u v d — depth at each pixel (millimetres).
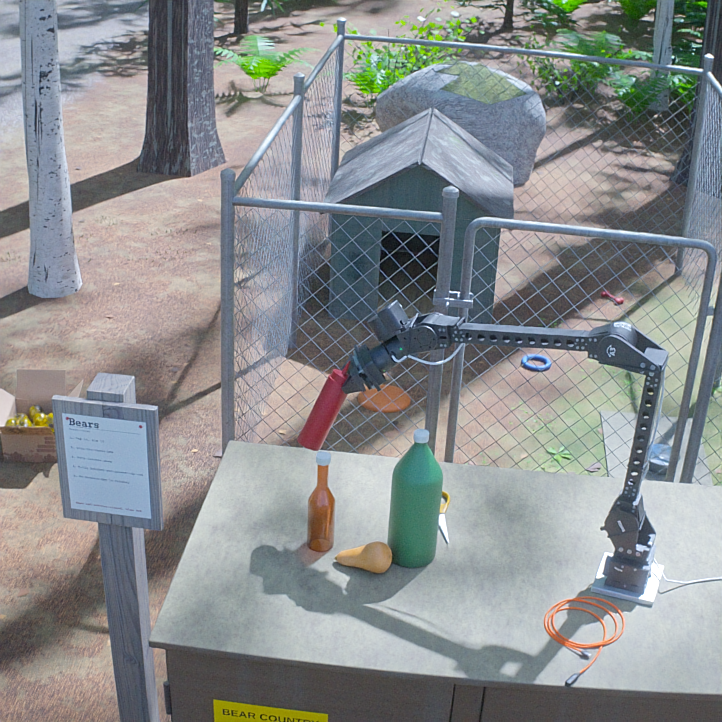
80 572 4047
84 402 2575
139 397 5207
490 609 2381
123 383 2619
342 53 6490
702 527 2676
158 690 3538
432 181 5677
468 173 5911
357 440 4983
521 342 2341
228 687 2314
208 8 7726
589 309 6339
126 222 7157
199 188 7783
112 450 2622
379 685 2267
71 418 2596
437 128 6200
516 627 2331
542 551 2572
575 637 2307
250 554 2508
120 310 6012
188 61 7711
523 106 8048
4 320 5836
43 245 6004
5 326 5775
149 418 2573
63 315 5924
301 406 5219
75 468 2657
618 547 2408
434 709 2283
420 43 6419
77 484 2677
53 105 5718
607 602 2408
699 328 3901
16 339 5652
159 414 5083
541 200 7934
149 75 7802
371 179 5740
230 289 4017
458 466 2876
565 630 2326
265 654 2219
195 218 7267
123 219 7202
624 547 2402
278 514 2651
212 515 2631
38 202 5907
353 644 2262
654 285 6703
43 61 5575
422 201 5729
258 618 2316
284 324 5436
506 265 6835
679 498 2786
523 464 4876
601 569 2496
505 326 2371
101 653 3671
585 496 2780
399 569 2491
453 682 2195
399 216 3837
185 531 4320
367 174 5878
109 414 2580
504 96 7981
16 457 4654
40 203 5903
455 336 2398
